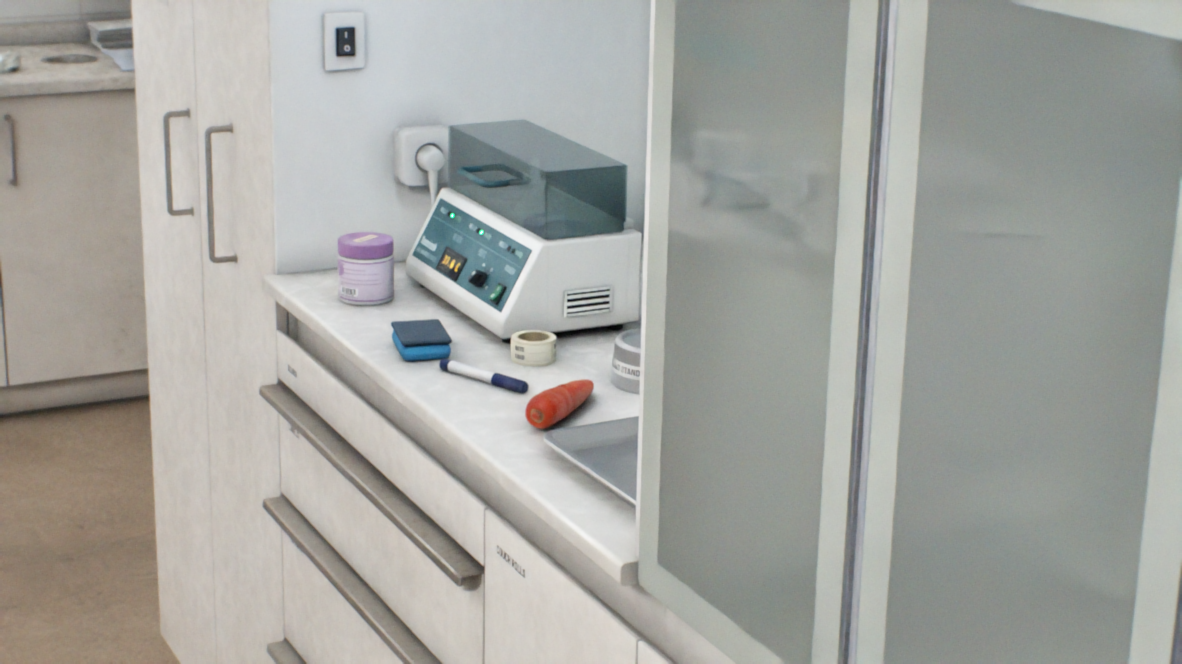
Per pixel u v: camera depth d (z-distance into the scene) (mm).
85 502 4762
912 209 1527
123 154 5184
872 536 1628
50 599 4258
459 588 2451
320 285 2905
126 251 5257
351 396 2722
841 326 1632
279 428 3028
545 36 3038
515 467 2243
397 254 3029
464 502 2404
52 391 5345
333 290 2882
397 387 2504
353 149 2952
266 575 3179
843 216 1611
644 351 1948
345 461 2709
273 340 3004
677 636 2026
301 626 3045
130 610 4215
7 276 5138
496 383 2495
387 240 2816
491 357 2609
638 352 2473
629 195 3177
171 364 3552
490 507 2376
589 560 2189
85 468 4967
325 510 2878
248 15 2930
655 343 1921
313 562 2854
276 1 2840
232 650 3411
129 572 4394
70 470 4952
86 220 5188
